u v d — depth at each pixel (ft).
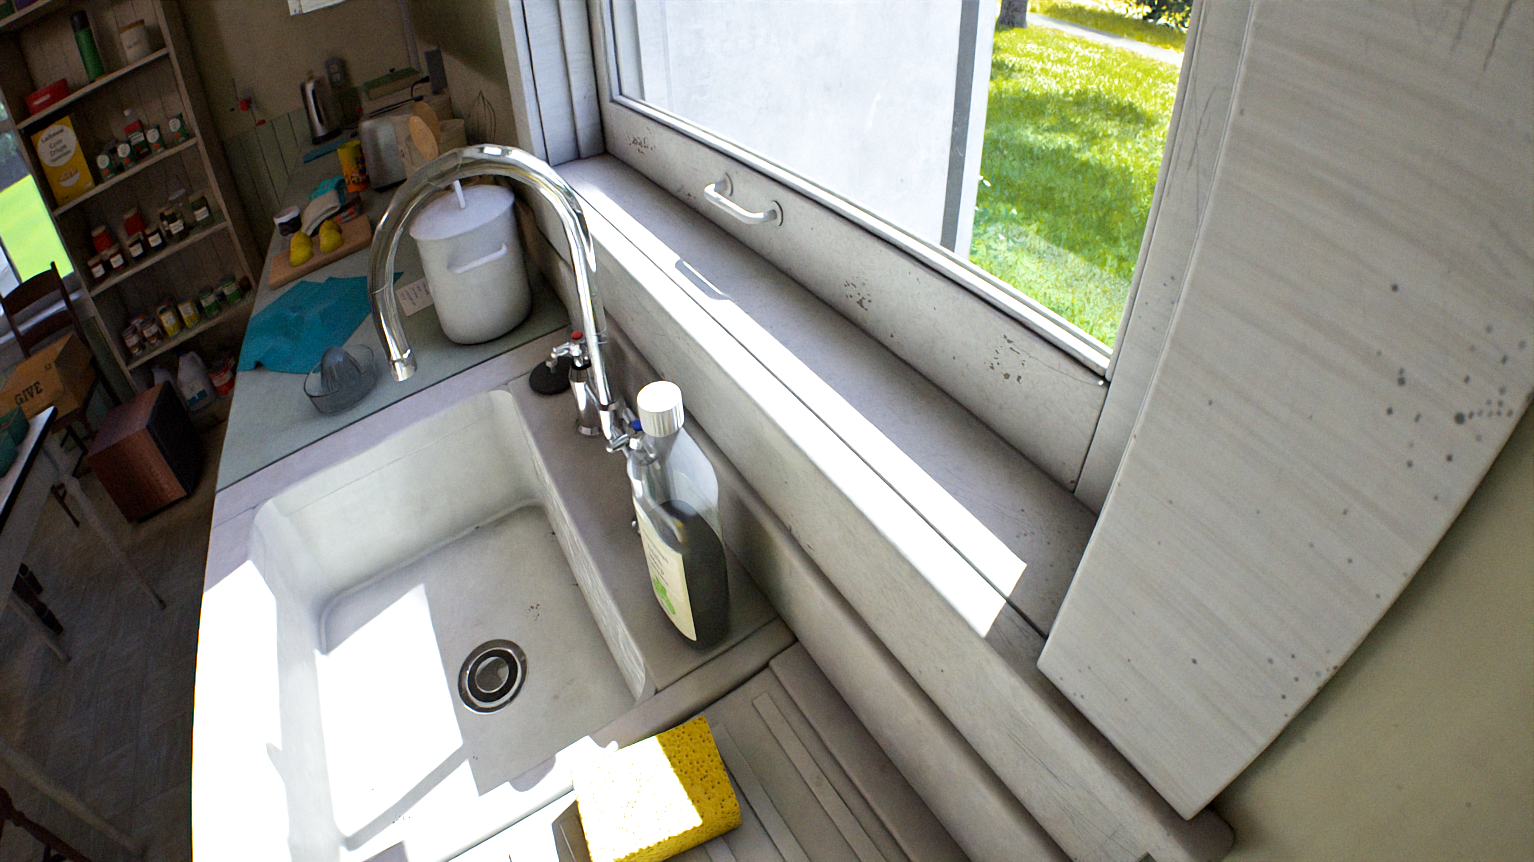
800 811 1.470
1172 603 0.675
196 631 5.133
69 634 4.896
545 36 2.500
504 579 2.808
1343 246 0.394
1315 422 0.462
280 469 2.404
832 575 1.528
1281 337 0.472
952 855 1.338
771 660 1.764
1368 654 0.499
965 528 1.175
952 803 1.293
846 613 1.481
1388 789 0.490
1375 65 0.319
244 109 6.399
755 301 1.800
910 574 1.136
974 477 1.271
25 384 5.068
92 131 5.414
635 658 1.882
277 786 1.572
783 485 1.597
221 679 1.644
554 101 2.677
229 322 7.910
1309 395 0.461
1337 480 0.454
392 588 2.761
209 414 7.593
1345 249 0.393
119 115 5.596
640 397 1.407
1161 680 0.720
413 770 2.122
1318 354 0.443
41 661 4.573
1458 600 0.396
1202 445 0.584
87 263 5.713
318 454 2.468
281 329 3.295
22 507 3.316
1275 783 0.643
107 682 4.544
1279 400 0.491
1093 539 0.768
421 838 1.366
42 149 4.634
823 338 1.652
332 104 7.128
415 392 2.774
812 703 1.660
